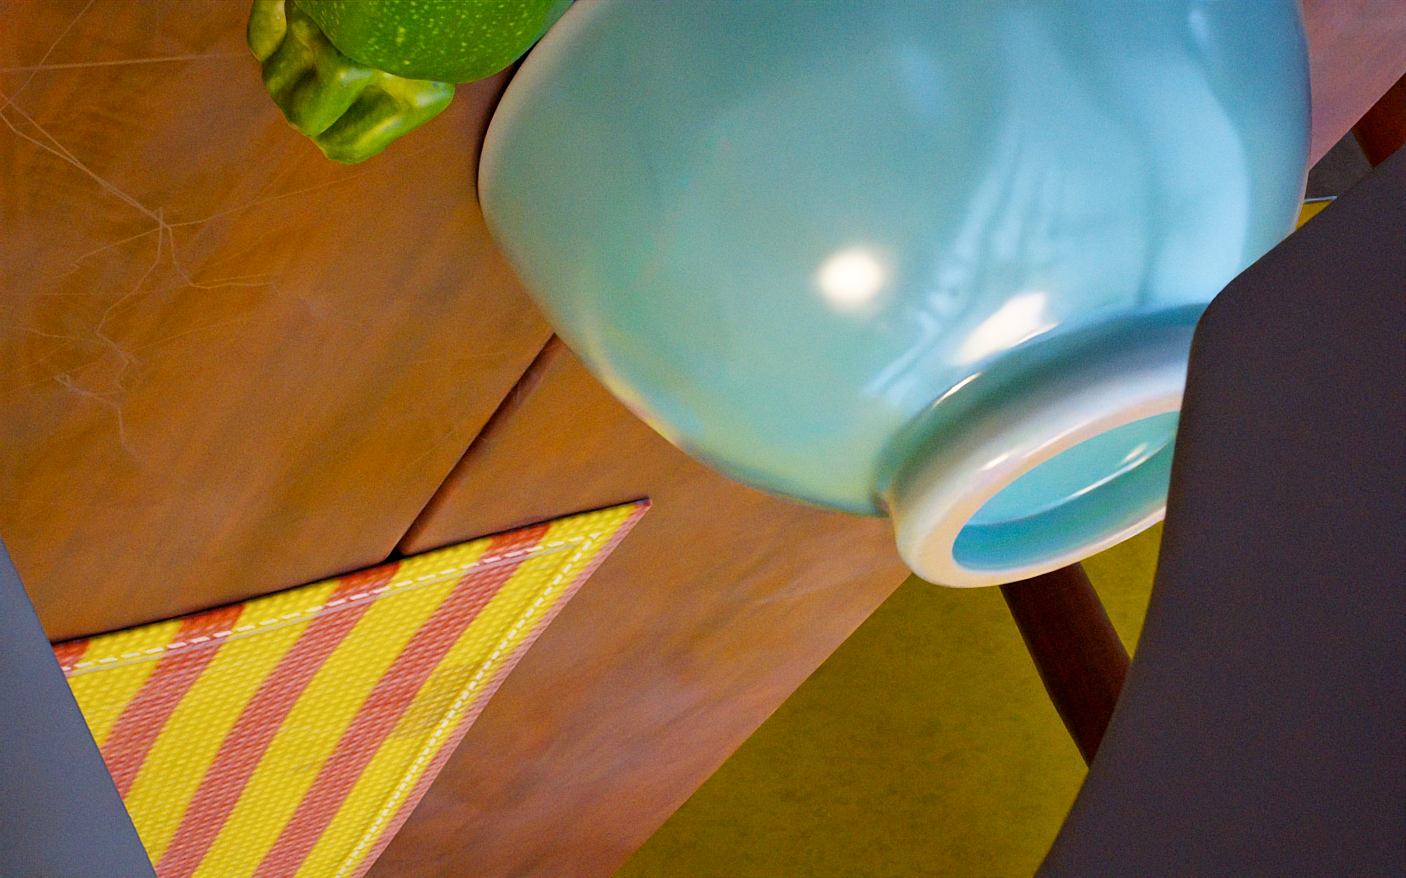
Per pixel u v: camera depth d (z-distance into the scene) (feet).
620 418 1.661
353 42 1.060
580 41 1.278
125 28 1.179
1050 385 1.261
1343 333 0.283
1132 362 1.262
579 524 1.751
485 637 1.843
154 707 1.744
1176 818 0.218
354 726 1.888
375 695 1.857
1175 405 1.274
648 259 1.285
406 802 2.040
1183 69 1.258
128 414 1.445
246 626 1.692
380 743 1.928
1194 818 0.218
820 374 1.278
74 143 1.233
